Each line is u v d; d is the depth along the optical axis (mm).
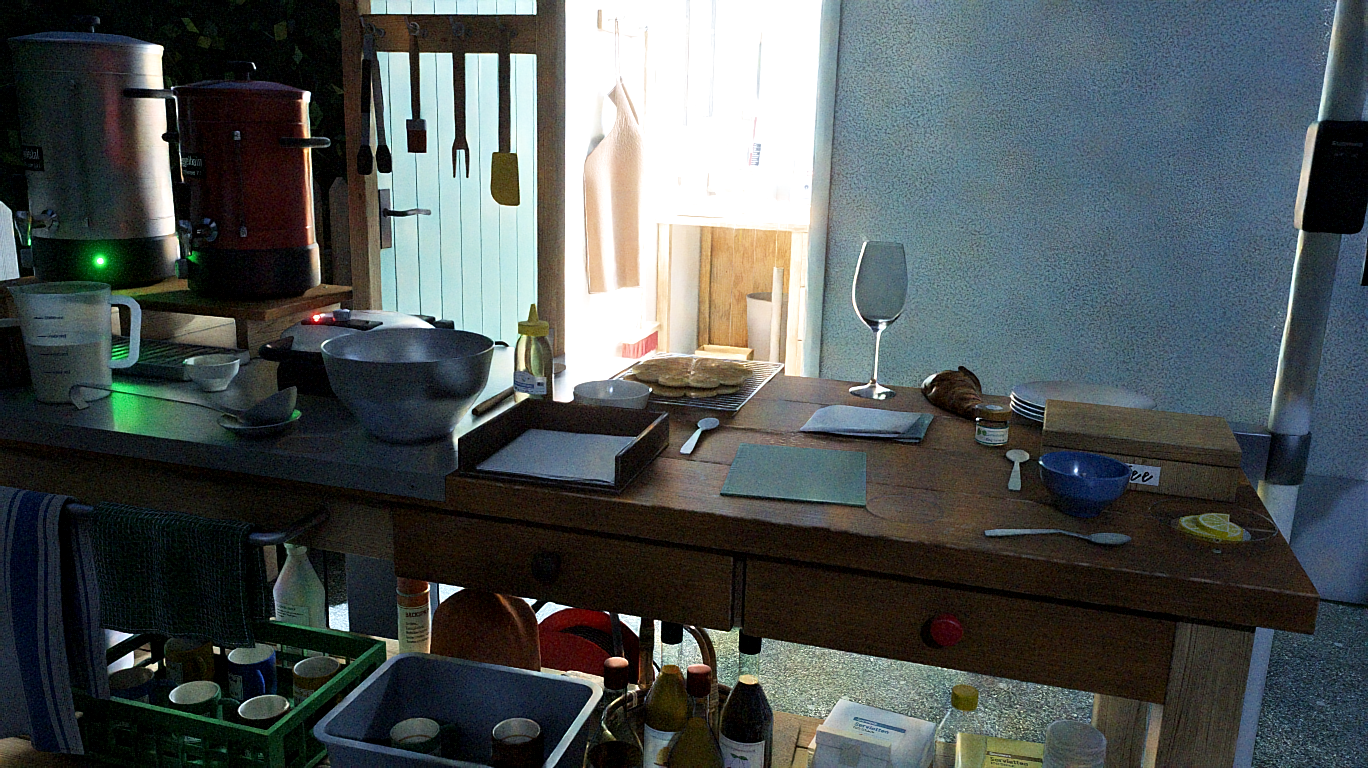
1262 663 1513
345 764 1512
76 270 1816
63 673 1375
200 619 1304
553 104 1721
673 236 5116
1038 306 3141
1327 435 2991
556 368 1719
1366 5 1307
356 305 1909
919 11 3061
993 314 3183
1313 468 3019
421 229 2908
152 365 1595
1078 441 1245
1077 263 3084
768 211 5188
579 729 1541
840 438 1411
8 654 1412
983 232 3141
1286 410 1433
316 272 1855
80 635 1399
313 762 1632
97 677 1403
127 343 1736
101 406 1447
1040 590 1045
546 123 1731
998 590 1091
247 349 1731
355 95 1820
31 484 1477
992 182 3104
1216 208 2949
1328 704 2511
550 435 1347
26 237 1756
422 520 1278
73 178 1785
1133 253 3035
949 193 3145
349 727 1589
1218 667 1041
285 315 1741
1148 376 3094
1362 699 2538
